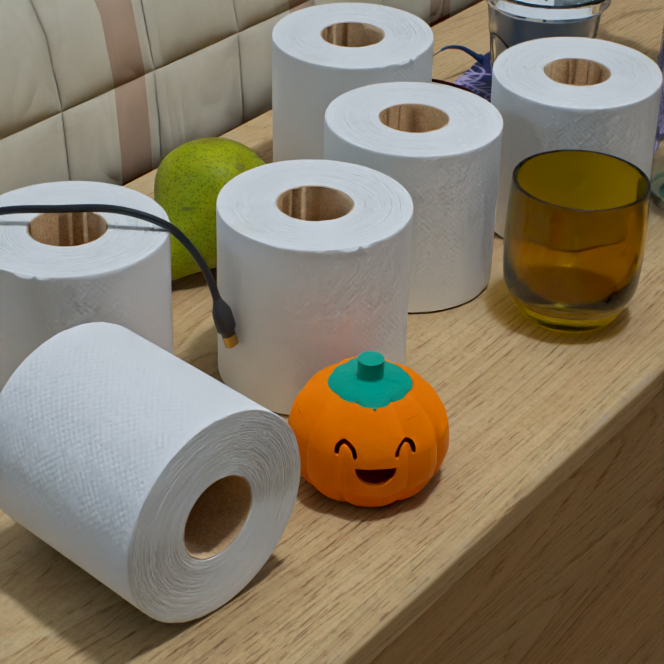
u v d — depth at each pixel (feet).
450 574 2.647
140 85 3.849
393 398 2.683
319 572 2.598
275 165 3.030
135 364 2.457
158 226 2.826
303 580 2.582
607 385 3.058
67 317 2.714
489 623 3.062
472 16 4.563
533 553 3.122
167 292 2.845
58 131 3.677
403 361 3.034
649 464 3.480
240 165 3.253
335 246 2.784
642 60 3.456
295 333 2.856
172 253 3.251
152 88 3.884
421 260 3.188
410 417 2.677
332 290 2.813
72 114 3.698
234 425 2.374
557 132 3.308
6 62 3.525
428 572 2.607
